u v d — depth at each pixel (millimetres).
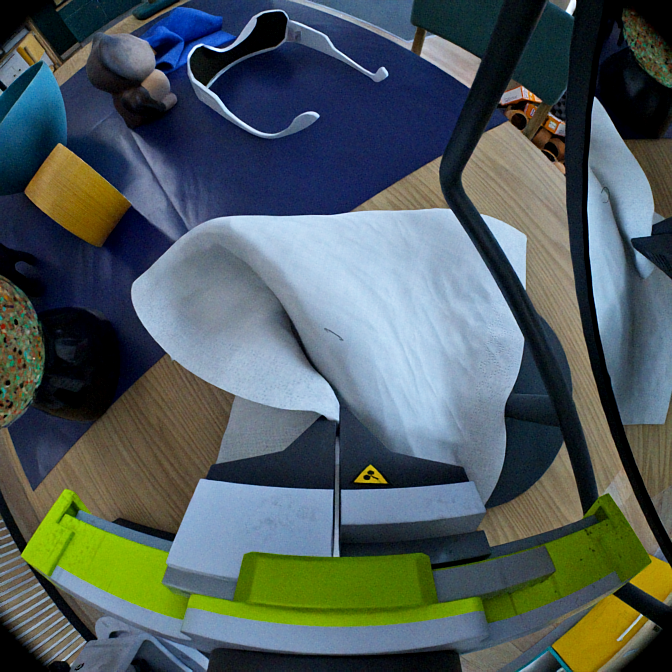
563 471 172
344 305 139
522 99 814
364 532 63
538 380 168
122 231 211
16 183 182
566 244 200
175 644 87
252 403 167
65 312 162
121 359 194
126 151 228
